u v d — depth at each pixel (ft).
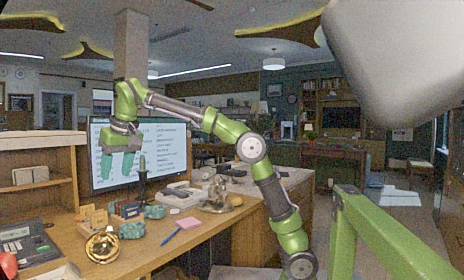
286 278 1.862
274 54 19.452
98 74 25.183
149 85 30.919
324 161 12.126
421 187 13.047
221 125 1.712
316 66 20.992
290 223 1.729
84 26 12.795
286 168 6.245
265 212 4.111
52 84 21.290
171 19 12.618
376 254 0.660
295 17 12.347
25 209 3.006
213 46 17.468
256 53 19.221
